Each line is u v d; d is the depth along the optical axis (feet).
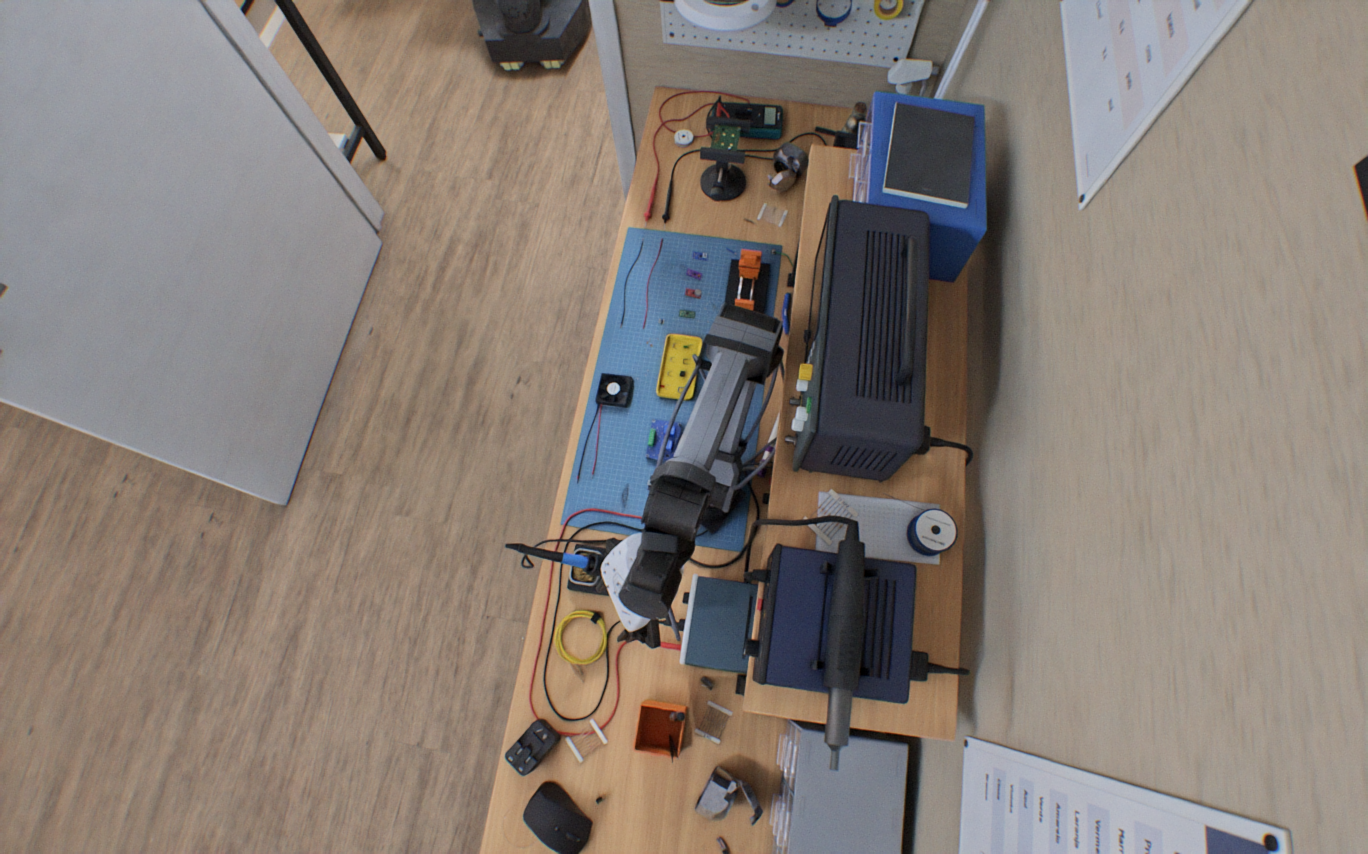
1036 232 2.390
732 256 4.244
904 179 2.525
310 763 5.615
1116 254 1.806
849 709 1.870
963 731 2.416
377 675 5.870
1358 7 1.072
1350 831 0.901
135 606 6.076
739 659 2.962
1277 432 1.155
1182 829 1.216
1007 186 2.753
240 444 5.648
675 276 4.196
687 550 2.362
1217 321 1.356
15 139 3.508
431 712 5.764
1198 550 1.322
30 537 6.308
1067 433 1.967
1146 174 1.695
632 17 4.251
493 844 3.134
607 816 3.177
